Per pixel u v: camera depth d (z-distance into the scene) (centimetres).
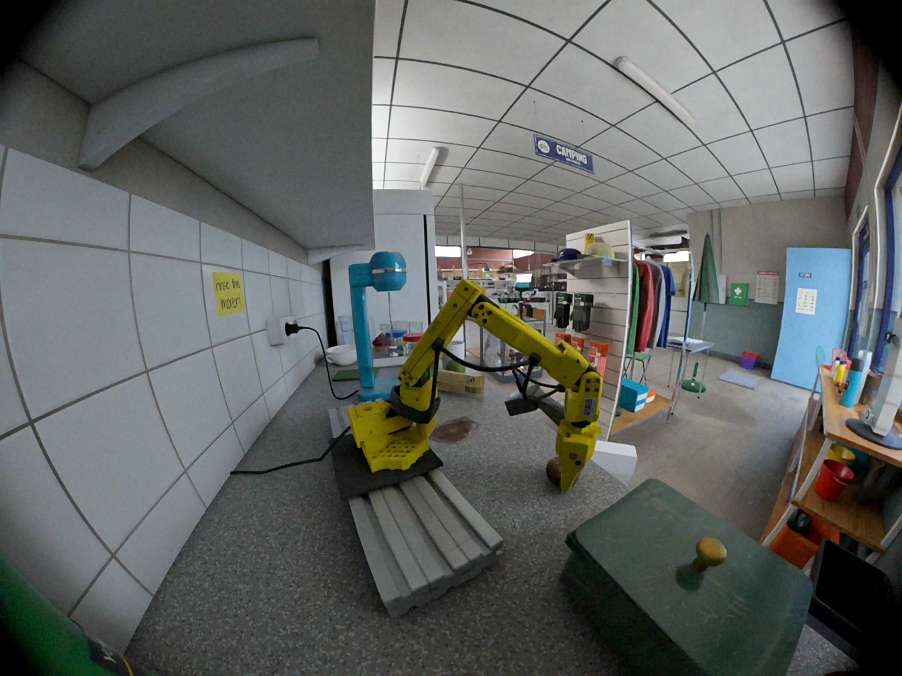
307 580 16.0
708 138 134.3
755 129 85.6
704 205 292.2
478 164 302.2
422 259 126.0
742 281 272.0
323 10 7.3
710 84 73.0
